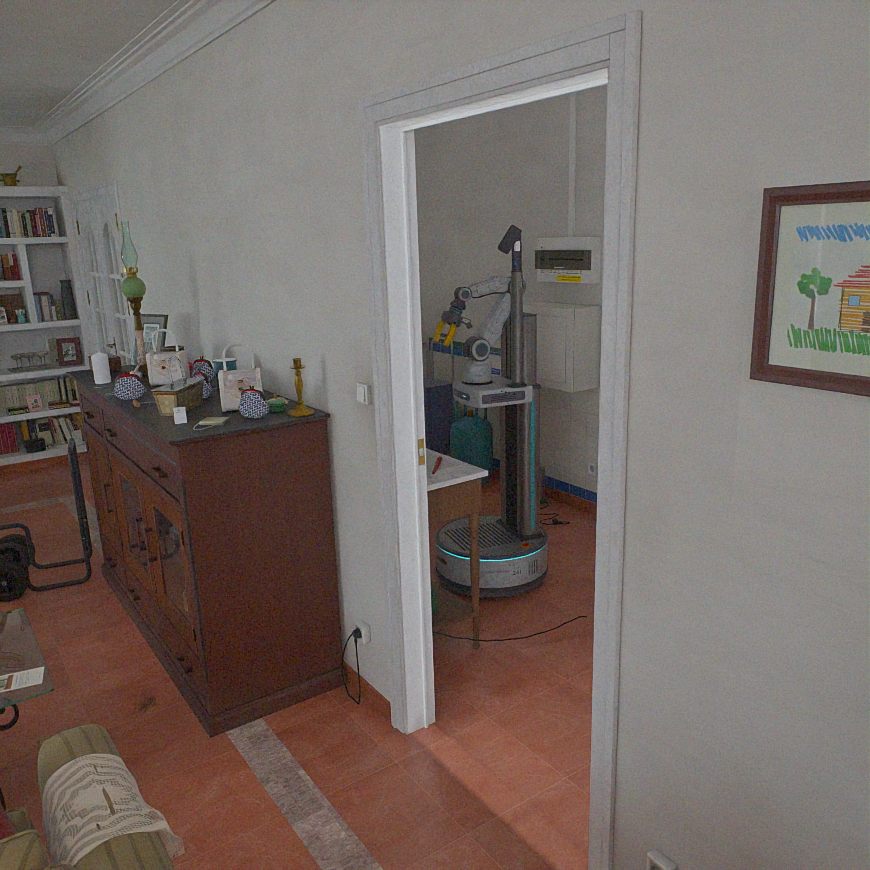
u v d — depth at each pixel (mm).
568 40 1551
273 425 2627
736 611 1474
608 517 1699
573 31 1537
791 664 1395
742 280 1343
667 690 1658
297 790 2468
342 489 2818
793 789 1438
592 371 4488
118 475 3427
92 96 4581
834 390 1219
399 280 2345
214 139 3259
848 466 1245
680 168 1407
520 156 4770
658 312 1504
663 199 1449
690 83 1361
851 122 1151
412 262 2359
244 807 2402
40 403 6132
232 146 3112
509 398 3484
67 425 6339
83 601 3828
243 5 2745
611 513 1681
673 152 1414
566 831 2264
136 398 3111
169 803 2430
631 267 1532
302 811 2377
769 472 1365
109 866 1395
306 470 2774
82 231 5724
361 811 2369
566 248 4486
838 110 1163
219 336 3636
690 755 1635
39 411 6095
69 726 2836
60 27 3238
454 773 2522
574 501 4890
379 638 2778
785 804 1458
